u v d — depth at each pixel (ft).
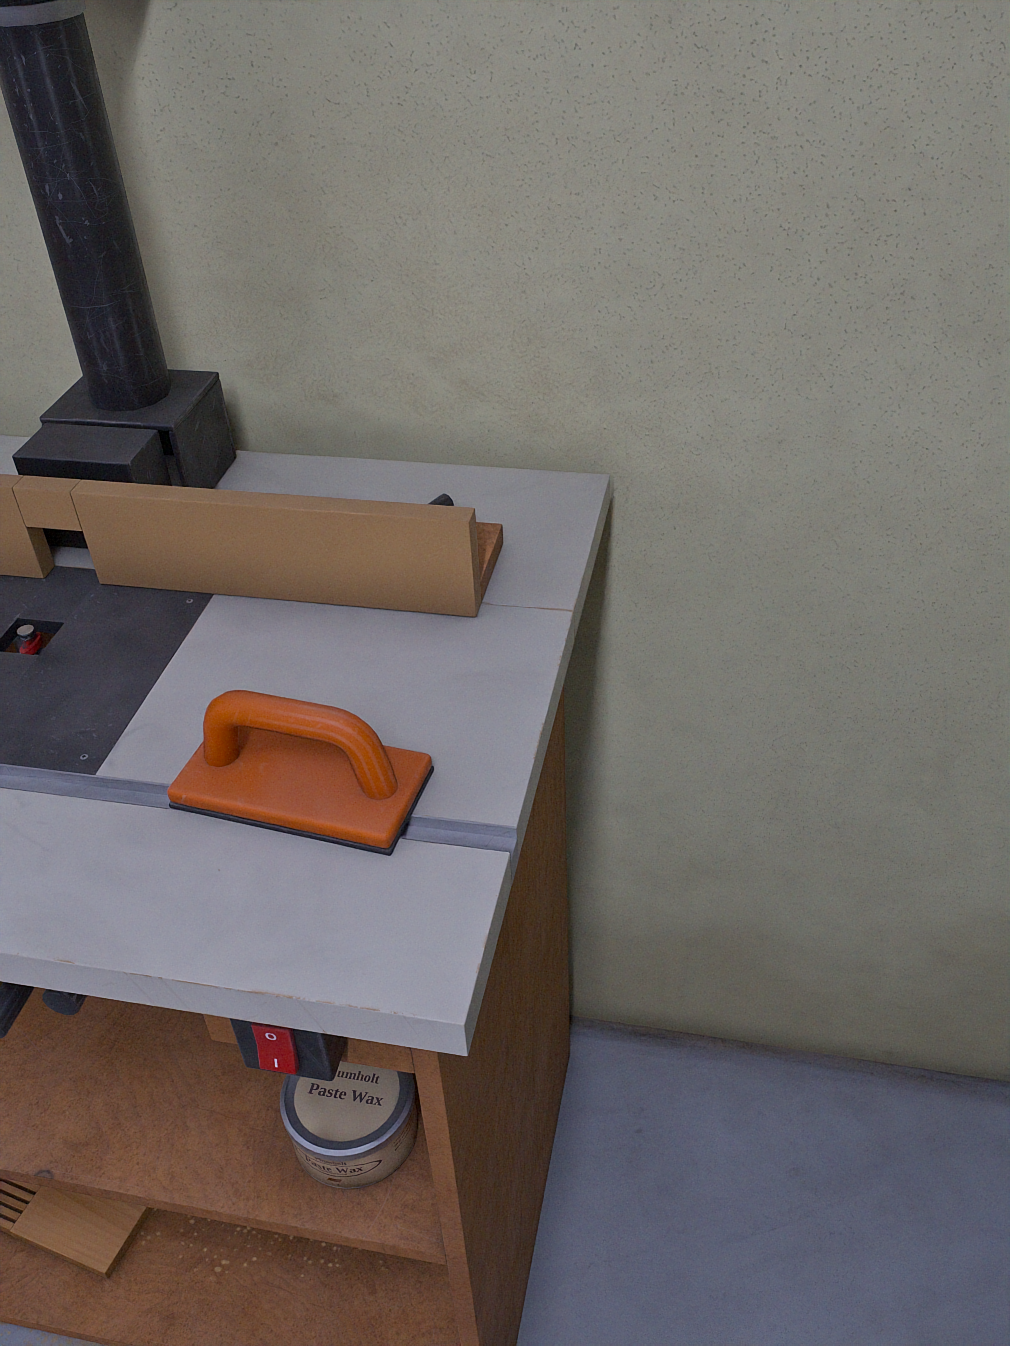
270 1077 3.501
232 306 3.430
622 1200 4.693
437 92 2.937
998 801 4.028
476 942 2.139
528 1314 4.381
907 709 3.858
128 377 3.146
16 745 2.607
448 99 2.942
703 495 3.507
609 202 3.021
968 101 2.710
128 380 3.150
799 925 4.643
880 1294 4.377
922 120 2.755
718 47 2.745
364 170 3.098
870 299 3.041
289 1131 3.152
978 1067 4.984
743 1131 4.890
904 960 4.647
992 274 2.941
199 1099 3.457
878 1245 4.512
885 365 3.144
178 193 3.244
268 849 2.336
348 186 3.134
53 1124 3.418
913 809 4.131
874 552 3.511
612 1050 5.207
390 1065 2.525
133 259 3.020
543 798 3.618
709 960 4.898
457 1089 2.705
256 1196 3.225
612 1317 4.359
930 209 2.874
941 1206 4.615
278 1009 2.100
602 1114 4.978
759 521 3.525
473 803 2.406
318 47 2.927
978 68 2.665
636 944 4.930
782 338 3.154
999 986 4.630
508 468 3.427
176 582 3.009
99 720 2.659
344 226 3.207
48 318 3.584
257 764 2.448
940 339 3.070
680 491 3.515
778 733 4.036
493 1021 3.106
